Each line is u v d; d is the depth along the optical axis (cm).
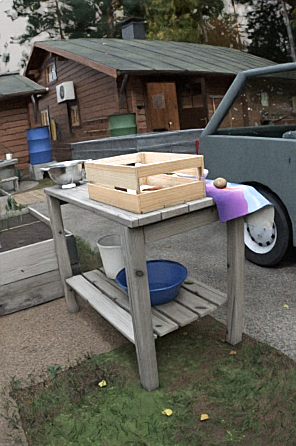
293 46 1436.7
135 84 754.0
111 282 194.4
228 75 801.8
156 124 1003.5
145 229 120.7
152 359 134.9
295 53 1446.9
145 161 161.5
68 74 998.1
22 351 173.2
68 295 207.7
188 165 125.5
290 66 193.9
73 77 970.7
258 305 195.3
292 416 108.1
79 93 958.4
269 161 213.1
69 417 125.7
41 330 193.5
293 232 209.3
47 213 475.1
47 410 126.3
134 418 120.9
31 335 188.6
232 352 156.6
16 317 209.5
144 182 164.1
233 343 162.4
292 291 203.8
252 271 239.7
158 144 394.6
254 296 206.1
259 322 178.3
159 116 981.0
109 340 180.0
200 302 162.9
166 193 122.6
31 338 185.6
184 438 107.6
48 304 224.4
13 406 131.3
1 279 207.9
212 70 793.2
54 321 202.8
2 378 150.3
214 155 256.5
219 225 347.4
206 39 1892.7
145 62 777.8
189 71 754.3
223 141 244.6
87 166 146.5
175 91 824.5
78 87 957.1
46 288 225.9
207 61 941.4
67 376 148.4
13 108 838.1
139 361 136.7
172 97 908.4
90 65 748.7
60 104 1107.1
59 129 1167.4
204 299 167.6
